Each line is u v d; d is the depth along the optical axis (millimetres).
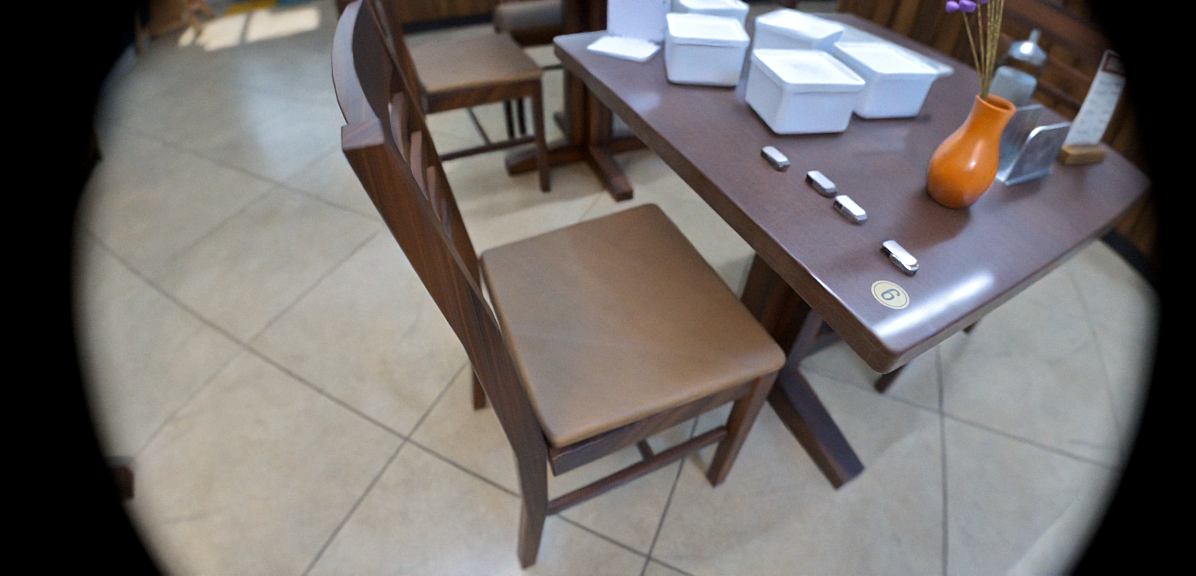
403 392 1156
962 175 471
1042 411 1161
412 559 883
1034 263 446
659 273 834
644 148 2062
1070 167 611
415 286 1419
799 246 448
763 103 624
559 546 920
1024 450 1079
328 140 2043
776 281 941
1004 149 596
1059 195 549
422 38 3054
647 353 708
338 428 1075
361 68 412
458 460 1039
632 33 836
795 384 1115
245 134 2085
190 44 3151
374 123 284
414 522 935
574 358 696
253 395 1118
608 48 802
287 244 1534
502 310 761
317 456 1021
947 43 2146
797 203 500
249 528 889
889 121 664
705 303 786
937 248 456
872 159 578
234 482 955
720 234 1656
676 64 695
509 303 769
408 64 1302
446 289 361
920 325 381
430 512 953
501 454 1055
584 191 1815
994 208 515
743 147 583
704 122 628
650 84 712
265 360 1197
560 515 965
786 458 1071
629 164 1970
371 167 276
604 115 1803
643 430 674
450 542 912
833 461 1011
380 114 420
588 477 1026
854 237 462
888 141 617
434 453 1050
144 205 1674
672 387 667
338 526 915
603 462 1052
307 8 3686
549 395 650
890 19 2389
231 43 3089
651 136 619
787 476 1040
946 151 483
